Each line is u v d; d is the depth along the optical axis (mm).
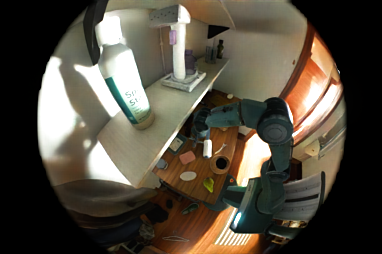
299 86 974
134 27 127
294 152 968
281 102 129
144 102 154
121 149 155
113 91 98
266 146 1450
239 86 919
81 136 117
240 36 514
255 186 261
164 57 305
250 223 152
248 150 1424
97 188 133
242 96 988
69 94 63
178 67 246
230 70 838
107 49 57
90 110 134
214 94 964
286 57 383
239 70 785
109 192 176
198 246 420
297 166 998
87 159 136
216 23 354
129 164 139
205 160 535
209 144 553
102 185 163
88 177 129
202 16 240
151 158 152
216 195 398
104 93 161
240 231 136
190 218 773
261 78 706
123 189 263
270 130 135
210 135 648
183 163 499
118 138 170
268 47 442
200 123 295
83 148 124
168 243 437
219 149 582
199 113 309
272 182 200
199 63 486
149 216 469
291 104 1369
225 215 776
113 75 81
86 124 130
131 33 135
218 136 644
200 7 136
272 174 192
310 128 554
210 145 554
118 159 141
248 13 285
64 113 58
